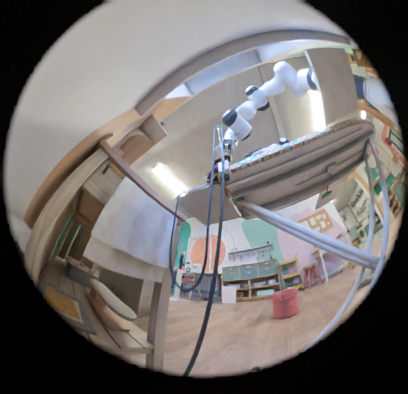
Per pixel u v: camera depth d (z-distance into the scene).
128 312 0.168
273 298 0.625
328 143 0.261
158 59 0.144
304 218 2.247
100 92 0.113
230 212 0.553
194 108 1.910
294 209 2.611
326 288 0.491
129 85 0.170
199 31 0.102
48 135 0.058
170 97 0.618
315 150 0.284
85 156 0.277
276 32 0.125
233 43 0.189
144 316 0.482
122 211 0.268
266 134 2.278
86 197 0.313
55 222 0.113
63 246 0.554
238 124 0.540
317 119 1.779
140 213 0.313
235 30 0.122
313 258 1.464
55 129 0.068
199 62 0.242
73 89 0.054
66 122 0.086
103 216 0.210
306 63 1.023
